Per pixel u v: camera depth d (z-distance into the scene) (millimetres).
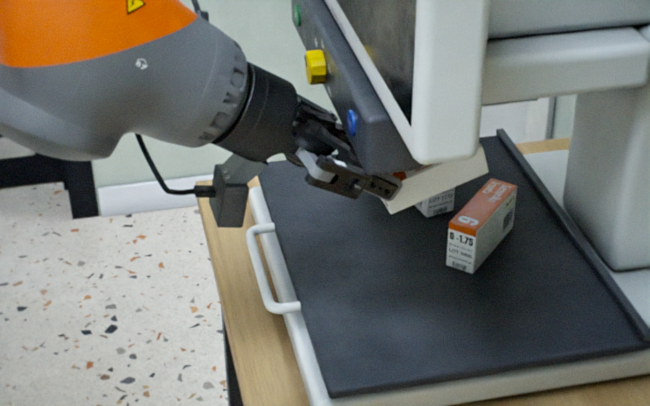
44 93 806
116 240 2559
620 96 1063
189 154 2609
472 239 1079
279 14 2466
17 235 2578
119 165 2584
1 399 2114
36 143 827
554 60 965
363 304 1061
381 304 1061
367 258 1124
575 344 1010
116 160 2575
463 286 1084
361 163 905
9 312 2337
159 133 873
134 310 2341
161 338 2263
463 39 750
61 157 848
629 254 1125
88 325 2300
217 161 2635
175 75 838
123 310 2341
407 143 812
